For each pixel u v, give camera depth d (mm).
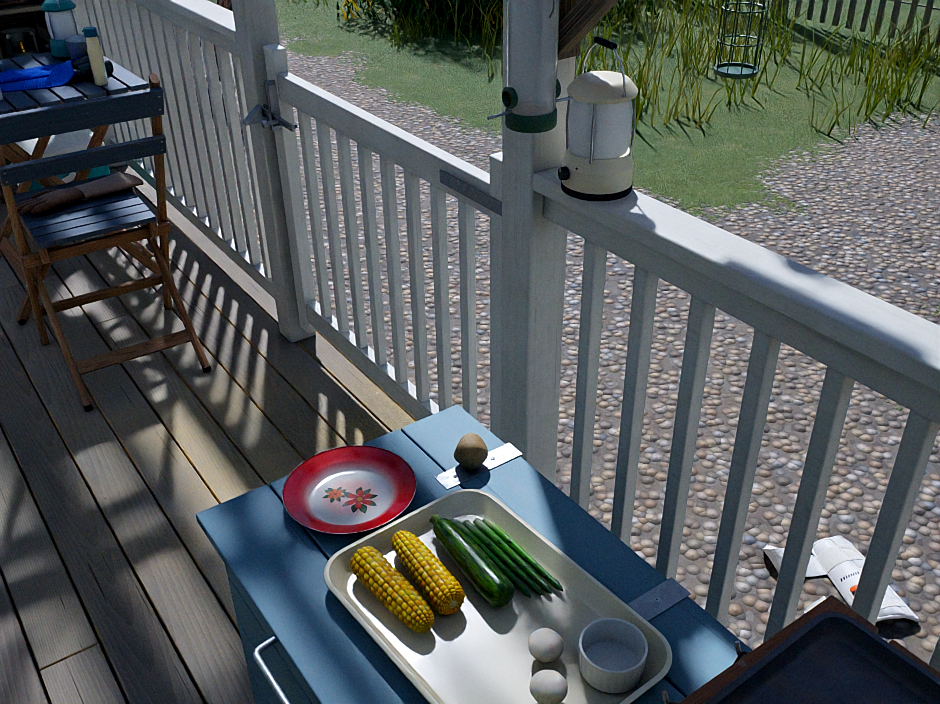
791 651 853
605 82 1410
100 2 3593
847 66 5365
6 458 2467
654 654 1237
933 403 1120
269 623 1309
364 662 1249
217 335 2987
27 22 4381
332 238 2479
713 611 1619
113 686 1848
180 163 3419
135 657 1908
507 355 1858
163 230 2764
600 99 1400
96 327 3046
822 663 853
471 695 1200
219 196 3176
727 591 1592
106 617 1999
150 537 2206
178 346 2934
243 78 2545
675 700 1192
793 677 841
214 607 2019
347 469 1586
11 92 2829
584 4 1398
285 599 1346
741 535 1528
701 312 1403
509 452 1623
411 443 1652
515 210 1670
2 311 3141
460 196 1865
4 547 2183
